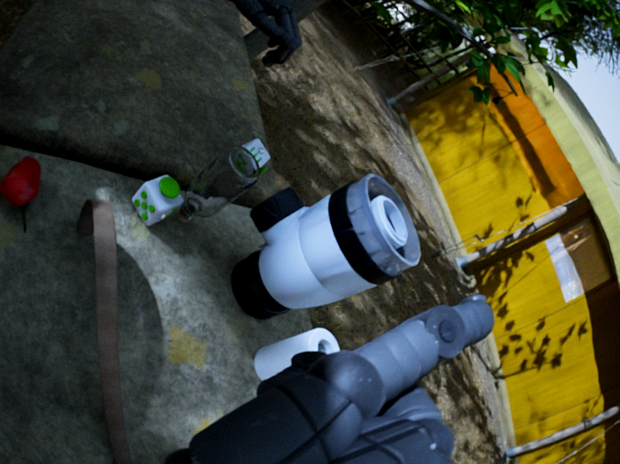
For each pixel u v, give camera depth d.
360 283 0.298
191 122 0.430
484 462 2.491
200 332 0.316
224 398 0.300
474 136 4.349
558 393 3.078
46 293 0.213
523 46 4.116
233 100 0.526
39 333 0.195
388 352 0.075
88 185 0.281
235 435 0.055
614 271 2.835
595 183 2.802
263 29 0.323
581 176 2.930
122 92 0.354
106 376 0.201
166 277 0.314
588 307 3.065
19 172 0.201
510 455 3.086
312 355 0.108
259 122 0.556
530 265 3.669
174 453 0.056
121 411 0.206
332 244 0.287
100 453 0.186
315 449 0.054
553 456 2.837
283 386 0.067
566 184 3.448
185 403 0.268
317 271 0.300
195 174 0.406
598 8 1.054
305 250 0.303
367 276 0.289
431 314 0.084
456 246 4.300
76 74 0.305
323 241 0.292
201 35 0.539
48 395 0.178
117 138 0.327
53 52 0.282
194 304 0.325
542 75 3.508
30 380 0.172
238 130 0.502
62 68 0.290
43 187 0.241
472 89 1.531
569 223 3.386
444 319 0.085
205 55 0.521
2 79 0.219
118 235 0.290
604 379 2.687
